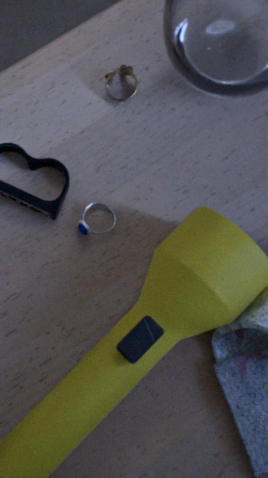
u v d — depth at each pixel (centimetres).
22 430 29.3
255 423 31.0
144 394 32.2
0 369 32.6
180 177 35.6
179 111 36.8
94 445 31.5
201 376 32.5
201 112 36.8
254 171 35.7
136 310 30.4
